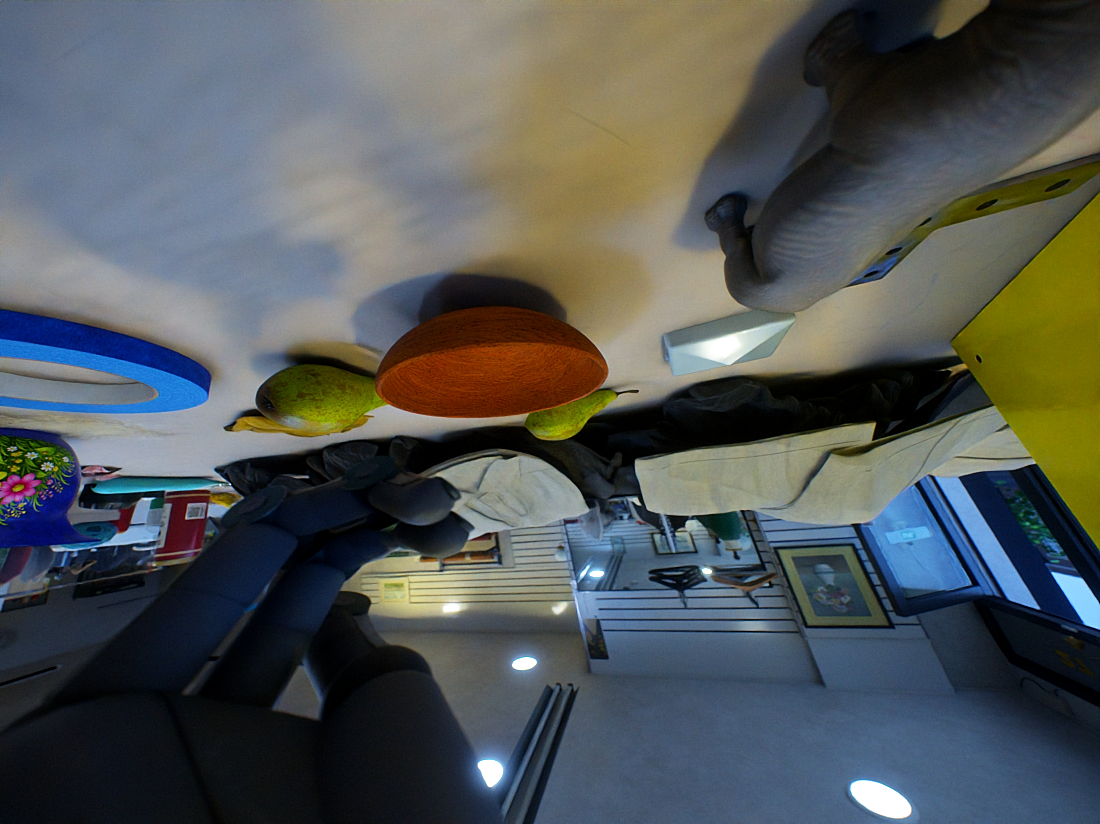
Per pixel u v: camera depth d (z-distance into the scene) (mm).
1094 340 175
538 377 232
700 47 81
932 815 1427
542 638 3588
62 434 315
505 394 242
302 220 117
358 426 369
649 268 163
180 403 232
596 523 2780
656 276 170
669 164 110
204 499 864
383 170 103
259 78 78
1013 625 2057
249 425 323
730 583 2476
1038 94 58
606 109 92
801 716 2073
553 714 1833
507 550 4137
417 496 76
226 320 169
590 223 131
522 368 232
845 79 77
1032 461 526
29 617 4607
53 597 4828
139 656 57
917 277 197
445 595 4202
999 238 168
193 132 88
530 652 3297
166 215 110
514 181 111
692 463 387
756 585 2449
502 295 172
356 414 222
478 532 592
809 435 336
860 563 2402
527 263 150
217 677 67
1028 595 2194
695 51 82
